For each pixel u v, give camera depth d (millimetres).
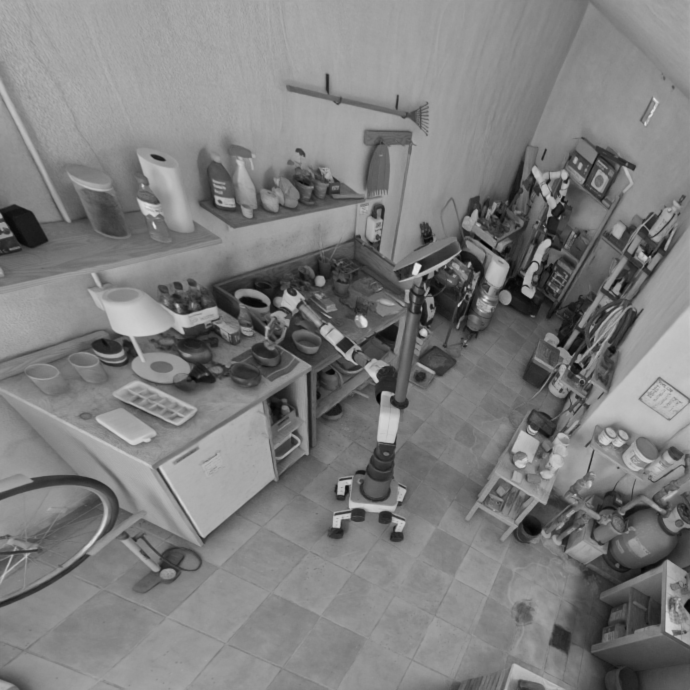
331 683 1995
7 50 952
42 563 1696
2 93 972
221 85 1409
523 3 2844
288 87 1587
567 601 3073
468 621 2558
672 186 4713
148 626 1760
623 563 3260
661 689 2588
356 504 2217
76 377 1391
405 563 2551
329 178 2055
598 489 3430
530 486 2521
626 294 4251
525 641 2693
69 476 1381
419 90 2395
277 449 2314
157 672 1696
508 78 3331
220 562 2032
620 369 2815
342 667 2058
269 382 1784
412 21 2041
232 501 2044
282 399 2104
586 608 3133
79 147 1162
